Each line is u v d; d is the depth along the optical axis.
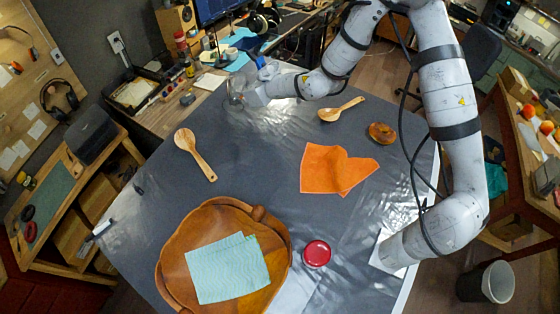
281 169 0.708
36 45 0.517
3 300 0.382
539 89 1.562
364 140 0.775
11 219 0.576
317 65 2.330
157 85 1.008
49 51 0.583
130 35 0.972
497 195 1.133
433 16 0.272
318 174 0.693
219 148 0.749
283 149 0.749
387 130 0.779
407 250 0.415
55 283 0.639
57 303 0.633
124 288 1.106
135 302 1.067
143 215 0.610
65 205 0.656
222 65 1.078
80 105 0.879
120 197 0.638
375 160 0.730
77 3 0.605
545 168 0.536
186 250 0.530
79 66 0.780
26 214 0.597
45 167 0.744
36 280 0.538
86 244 0.848
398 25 2.351
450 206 0.293
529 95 0.845
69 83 0.706
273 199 0.654
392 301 0.487
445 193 1.514
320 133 0.788
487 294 0.806
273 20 1.197
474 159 0.278
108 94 1.000
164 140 0.843
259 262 0.535
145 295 0.480
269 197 0.657
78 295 0.763
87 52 0.786
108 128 0.782
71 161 0.757
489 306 0.991
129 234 0.573
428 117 0.308
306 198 0.657
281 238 0.535
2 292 0.380
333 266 0.550
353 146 0.760
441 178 1.588
